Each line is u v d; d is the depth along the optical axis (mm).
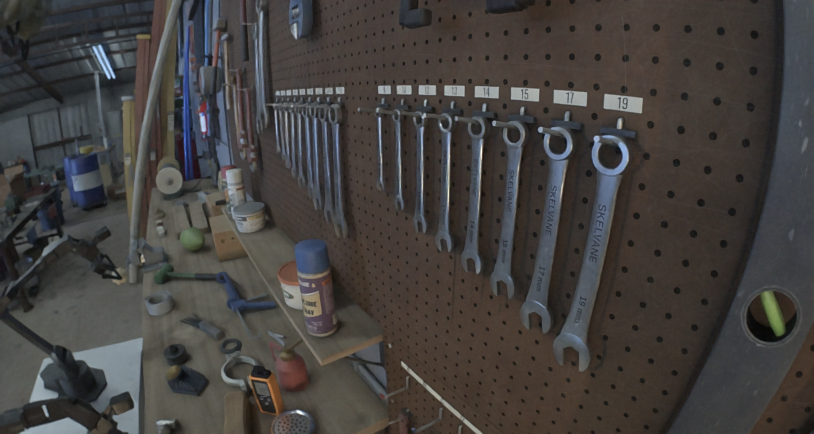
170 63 3145
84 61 6352
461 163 435
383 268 658
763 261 155
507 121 364
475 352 488
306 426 774
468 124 389
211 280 1467
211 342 1083
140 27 5959
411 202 540
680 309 247
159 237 1909
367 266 712
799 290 135
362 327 763
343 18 589
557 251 347
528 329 374
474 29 368
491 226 417
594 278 298
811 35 105
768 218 150
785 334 145
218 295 1357
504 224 379
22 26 2042
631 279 283
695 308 236
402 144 527
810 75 113
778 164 141
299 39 697
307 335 734
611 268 299
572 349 350
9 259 2247
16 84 5681
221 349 1045
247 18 1131
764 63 160
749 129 181
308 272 675
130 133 3087
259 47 966
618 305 298
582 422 349
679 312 248
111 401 544
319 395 900
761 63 162
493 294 436
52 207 3490
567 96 300
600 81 271
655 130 242
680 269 244
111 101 8543
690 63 205
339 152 676
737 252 203
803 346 158
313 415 834
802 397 154
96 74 6972
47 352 810
